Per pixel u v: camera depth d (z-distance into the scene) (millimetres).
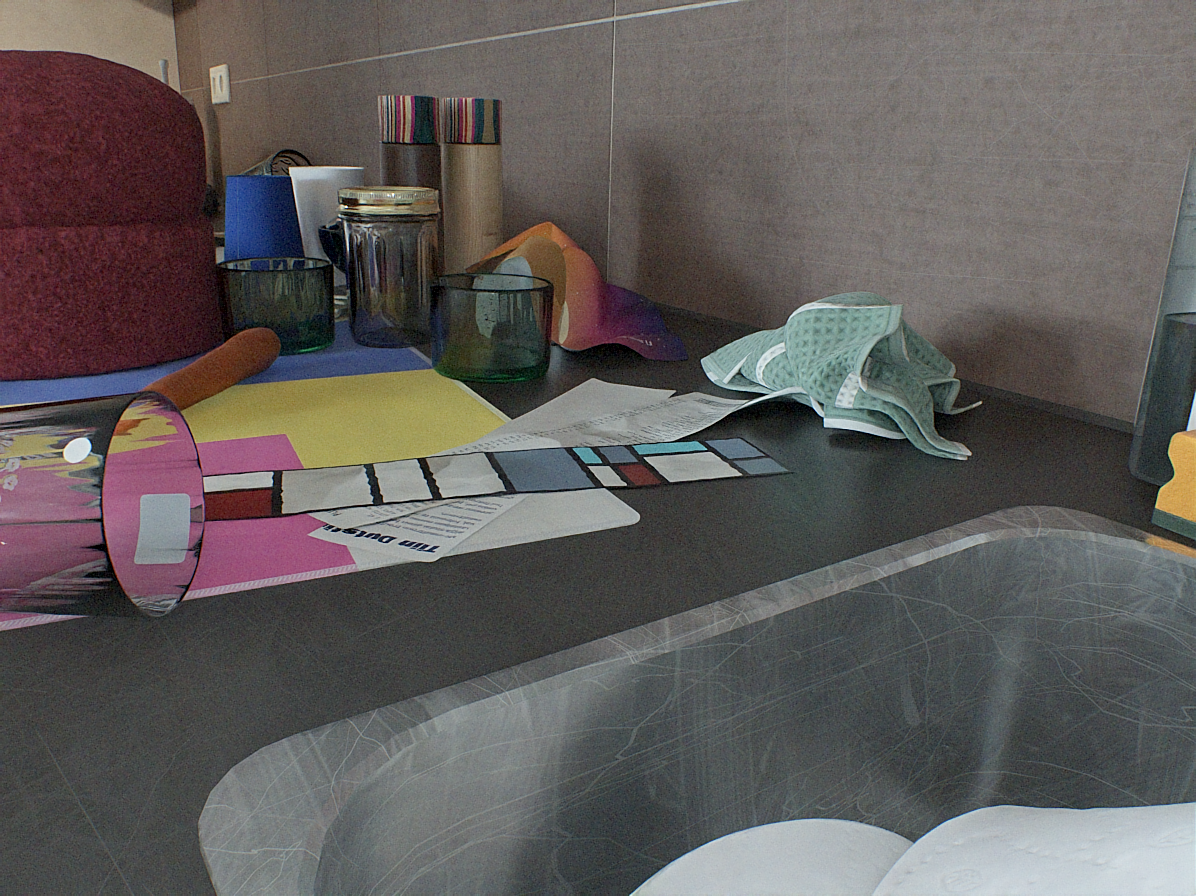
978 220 589
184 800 215
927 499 416
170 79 2486
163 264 597
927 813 400
